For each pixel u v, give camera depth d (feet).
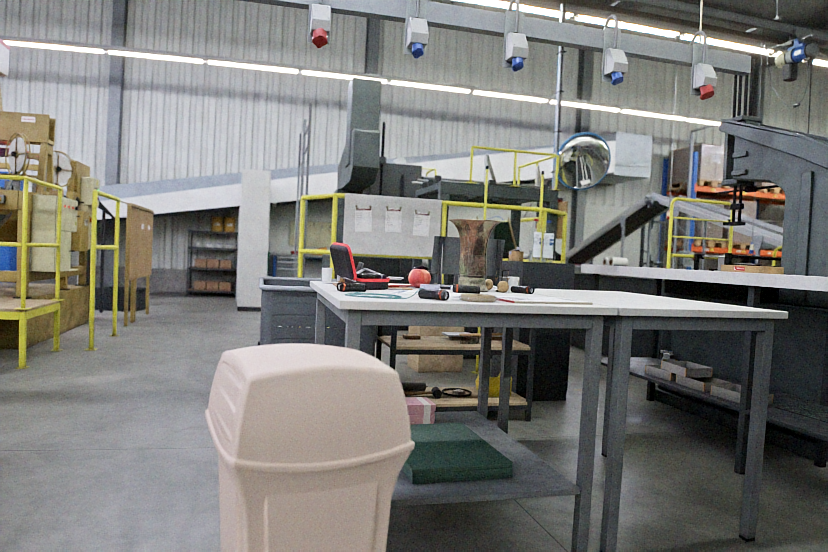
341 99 41.546
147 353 17.507
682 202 30.294
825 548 6.843
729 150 13.463
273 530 3.975
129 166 38.317
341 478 4.135
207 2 38.965
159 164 38.761
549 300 6.511
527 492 6.239
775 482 9.037
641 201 33.536
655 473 9.302
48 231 17.416
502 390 9.485
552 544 6.808
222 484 4.569
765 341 6.893
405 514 7.458
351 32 41.353
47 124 18.271
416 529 7.055
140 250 24.676
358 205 17.302
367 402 4.198
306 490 4.048
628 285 19.741
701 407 12.891
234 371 4.280
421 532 6.982
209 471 8.548
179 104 38.980
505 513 7.615
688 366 11.816
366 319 5.722
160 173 38.813
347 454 4.108
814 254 10.942
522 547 6.710
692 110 48.375
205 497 7.642
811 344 10.394
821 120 51.757
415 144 42.866
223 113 39.573
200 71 39.077
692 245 43.578
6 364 14.876
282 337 10.111
